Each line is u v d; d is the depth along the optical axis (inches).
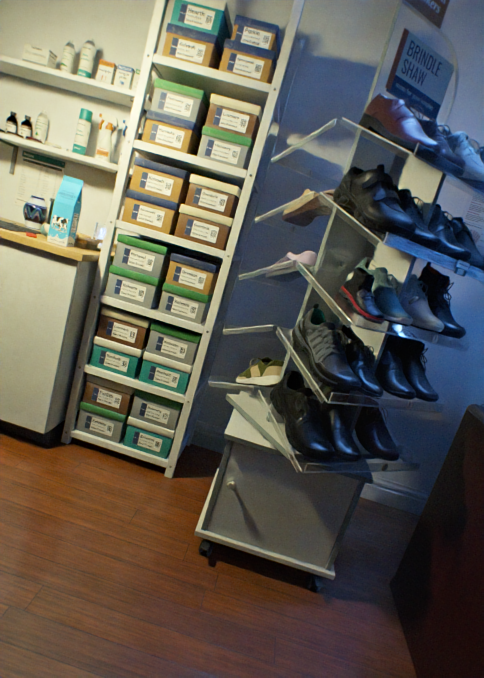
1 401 73.14
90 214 86.57
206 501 67.39
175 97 66.57
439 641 48.45
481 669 40.55
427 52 53.89
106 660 42.62
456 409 85.90
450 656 45.69
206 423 92.04
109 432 78.14
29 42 81.71
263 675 45.80
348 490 57.11
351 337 57.48
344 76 77.04
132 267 72.26
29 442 75.58
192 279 71.54
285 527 59.08
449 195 78.81
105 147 79.16
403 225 44.21
